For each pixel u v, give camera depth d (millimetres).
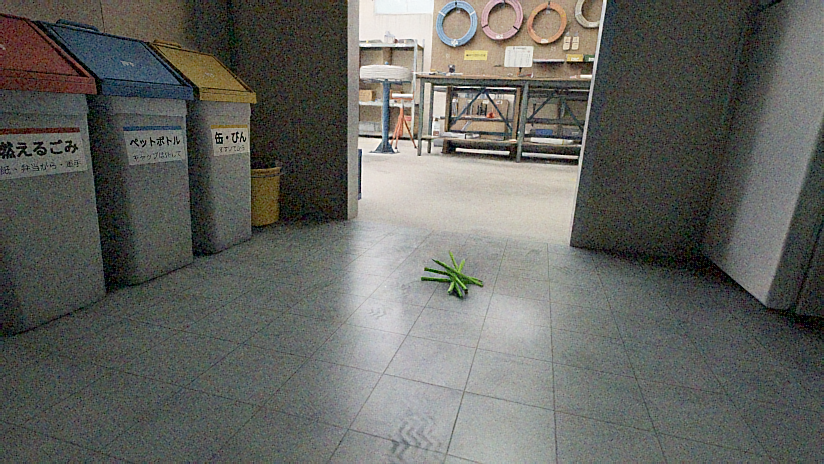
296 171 1875
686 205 1479
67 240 911
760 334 989
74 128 892
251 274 1207
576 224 1594
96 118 967
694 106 1398
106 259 1091
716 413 709
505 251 1518
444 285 1191
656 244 1538
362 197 2357
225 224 1382
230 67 1775
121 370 752
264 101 1832
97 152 995
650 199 1506
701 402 736
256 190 1653
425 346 874
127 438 601
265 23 1741
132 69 1045
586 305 1103
